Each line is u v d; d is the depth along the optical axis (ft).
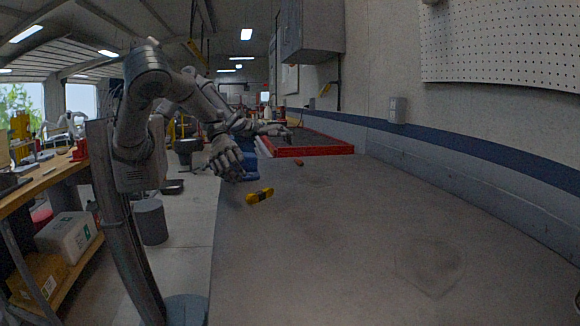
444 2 1.755
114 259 2.365
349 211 1.896
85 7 11.623
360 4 3.569
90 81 34.646
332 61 5.166
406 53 2.728
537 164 1.163
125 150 1.628
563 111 0.834
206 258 5.643
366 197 2.169
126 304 3.668
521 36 1.020
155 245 5.955
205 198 9.443
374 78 3.610
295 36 4.450
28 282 1.619
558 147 0.932
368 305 0.930
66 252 3.398
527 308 0.597
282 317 0.889
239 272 1.178
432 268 1.117
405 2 2.459
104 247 5.432
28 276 1.663
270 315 0.899
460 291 0.894
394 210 1.883
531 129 1.197
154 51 1.160
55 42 12.524
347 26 4.208
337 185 2.493
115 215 2.300
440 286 0.966
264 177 2.761
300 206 2.000
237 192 2.298
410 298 0.931
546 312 0.494
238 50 44.347
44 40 12.729
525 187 1.297
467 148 1.986
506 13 1.077
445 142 2.301
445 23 1.853
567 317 0.357
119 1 13.867
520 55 1.099
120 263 2.398
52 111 24.152
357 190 2.346
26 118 10.753
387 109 3.377
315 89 6.495
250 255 1.331
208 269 5.225
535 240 1.092
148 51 1.128
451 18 1.747
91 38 18.997
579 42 0.452
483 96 1.686
